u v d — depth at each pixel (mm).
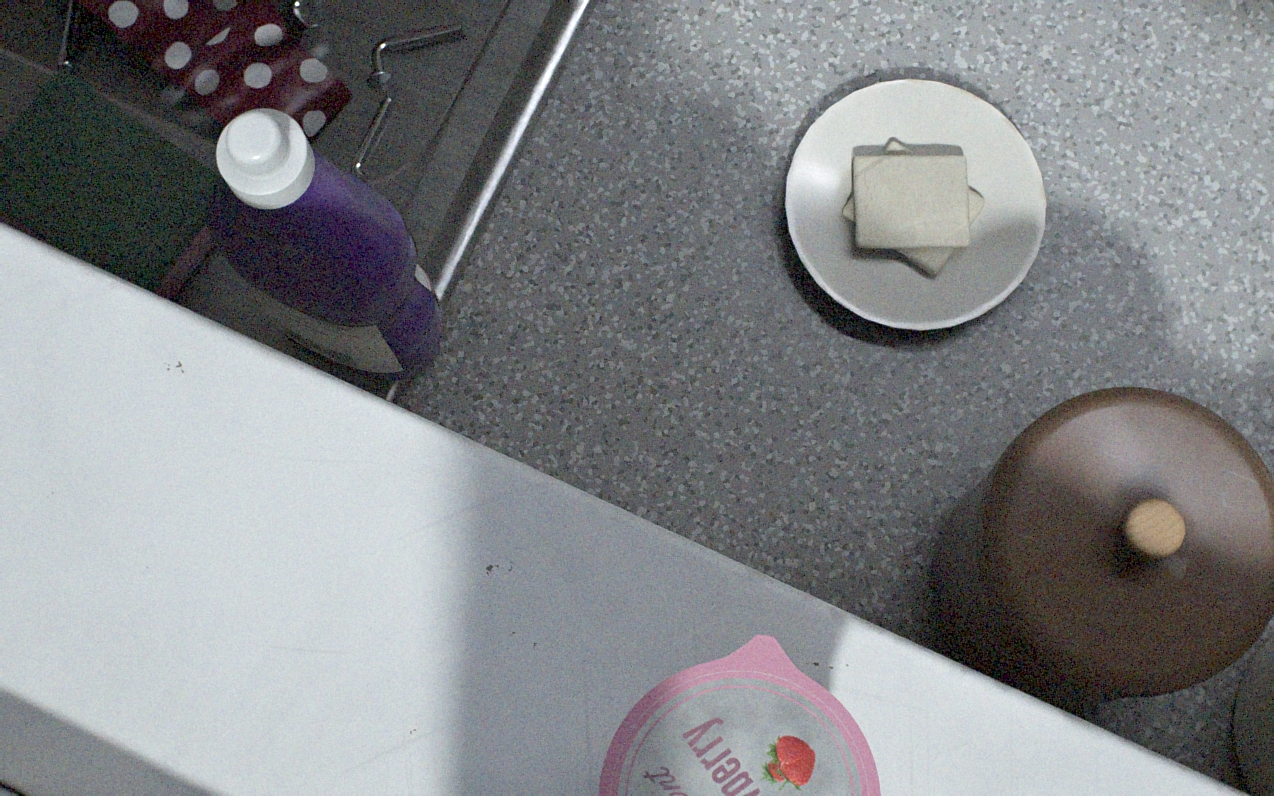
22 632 541
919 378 833
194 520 548
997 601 678
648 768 466
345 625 541
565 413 830
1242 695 793
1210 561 669
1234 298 841
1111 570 668
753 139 857
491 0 1053
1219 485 676
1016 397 831
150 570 545
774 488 823
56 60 1046
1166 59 865
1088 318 839
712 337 837
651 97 861
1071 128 858
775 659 472
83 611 542
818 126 843
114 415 554
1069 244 846
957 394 832
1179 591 667
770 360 835
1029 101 860
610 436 828
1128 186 852
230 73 1018
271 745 534
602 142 856
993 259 836
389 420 554
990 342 837
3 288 562
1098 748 534
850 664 539
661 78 863
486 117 856
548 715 536
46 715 536
